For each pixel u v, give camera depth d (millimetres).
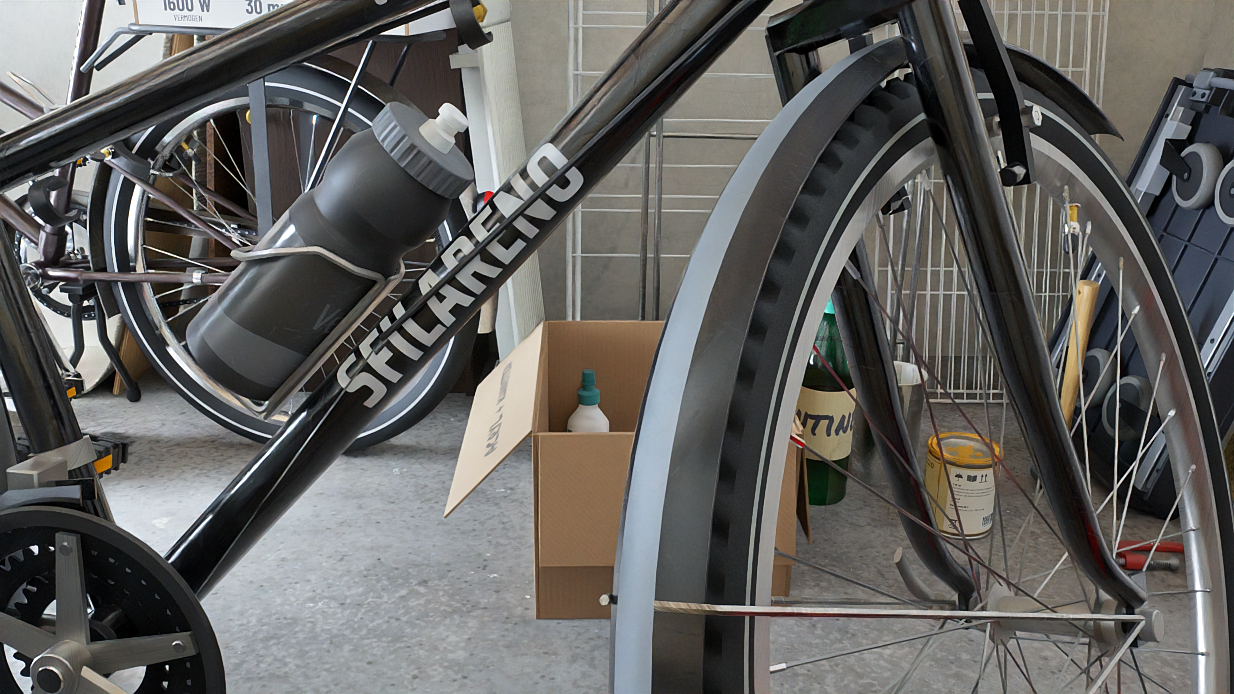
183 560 659
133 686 1057
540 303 1943
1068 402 1434
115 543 617
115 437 1636
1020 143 569
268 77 1379
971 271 535
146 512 1405
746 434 415
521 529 1375
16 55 1845
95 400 1780
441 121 584
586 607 1175
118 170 1444
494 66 1515
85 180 1923
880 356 592
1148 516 1434
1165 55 1867
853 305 586
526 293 1698
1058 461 540
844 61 527
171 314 1960
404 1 569
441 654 1115
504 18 1700
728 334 411
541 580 1161
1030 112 559
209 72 591
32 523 624
